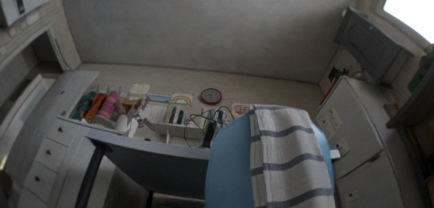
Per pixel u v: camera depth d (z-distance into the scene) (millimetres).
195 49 2082
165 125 1396
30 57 1838
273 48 2021
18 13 637
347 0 1426
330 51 1964
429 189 236
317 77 2306
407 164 543
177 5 1670
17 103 1328
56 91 1493
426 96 445
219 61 2203
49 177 511
